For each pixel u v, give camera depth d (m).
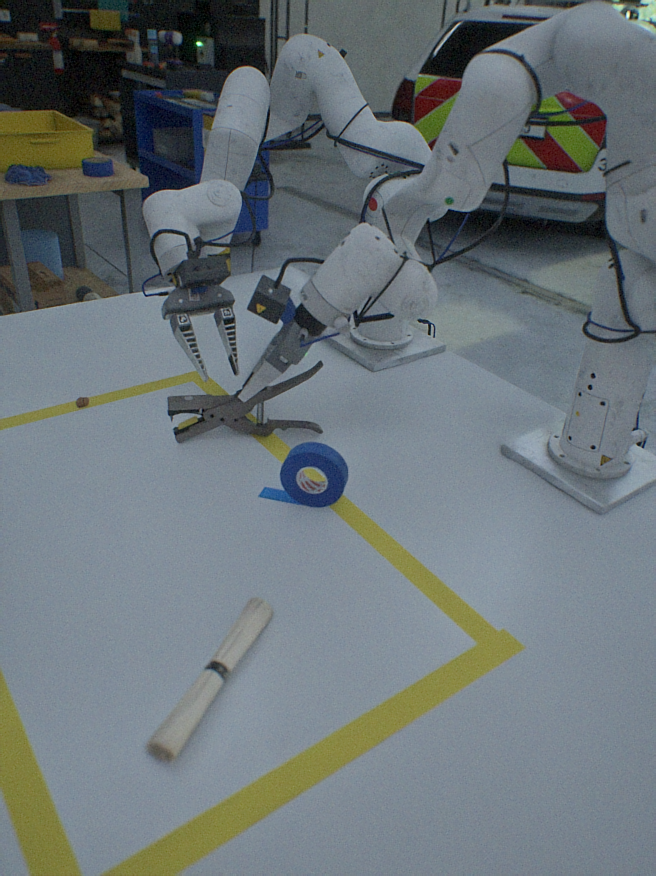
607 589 0.842
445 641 0.757
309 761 0.627
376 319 0.972
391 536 0.901
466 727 0.667
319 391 1.222
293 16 7.988
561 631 0.779
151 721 0.652
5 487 0.937
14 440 1.033
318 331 0.966
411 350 1.352
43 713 0.651
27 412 1.102
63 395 1.155
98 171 2.489
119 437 1.058
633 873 0.562
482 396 1.244
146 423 1.097
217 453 1.038
